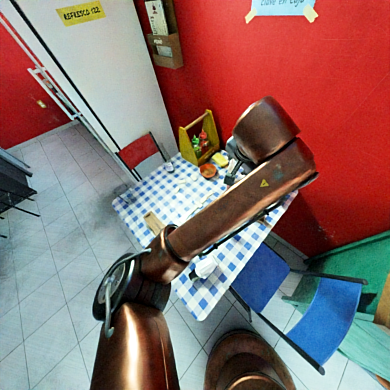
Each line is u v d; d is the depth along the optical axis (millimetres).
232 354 842
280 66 527
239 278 837
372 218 636
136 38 825
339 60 422
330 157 601
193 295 578
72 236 1618
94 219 1713
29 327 1191
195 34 673
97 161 2328
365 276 582
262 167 206
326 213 788
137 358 150
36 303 1285
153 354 157
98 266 1404
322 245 972
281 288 1148
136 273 231
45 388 988
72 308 1232
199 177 922
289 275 1190
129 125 1053
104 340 181
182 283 606
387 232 614
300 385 876
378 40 359
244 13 504
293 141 196
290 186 203
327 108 509
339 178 628
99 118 907
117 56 810
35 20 583
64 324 1176
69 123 3059
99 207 1803
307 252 1145
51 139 2894
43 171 2341
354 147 525
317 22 407
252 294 789
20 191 1950
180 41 751
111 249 1484
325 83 473
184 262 250
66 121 3012
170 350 175
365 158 522
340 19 378
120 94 914
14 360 1087
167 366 157
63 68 704
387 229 622
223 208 219
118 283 223
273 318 1056
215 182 885
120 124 1008
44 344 1120
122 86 899
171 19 699
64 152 2580
